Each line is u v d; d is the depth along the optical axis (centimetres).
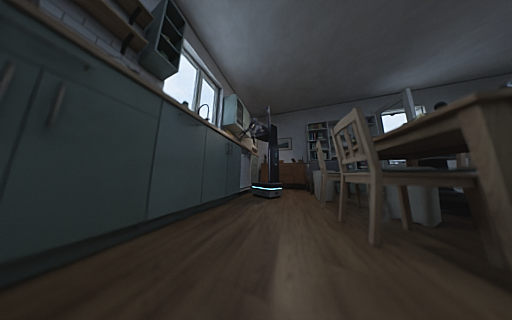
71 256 40.6
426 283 36.6
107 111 47.3
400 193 80.4
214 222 85.8
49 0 62.2
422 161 147.3
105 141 46.6
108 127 47.6
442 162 135.6
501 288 34.4
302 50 196.2
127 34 89.0
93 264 40.4
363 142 67.2
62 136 36.8
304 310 29.2
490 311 28.2
